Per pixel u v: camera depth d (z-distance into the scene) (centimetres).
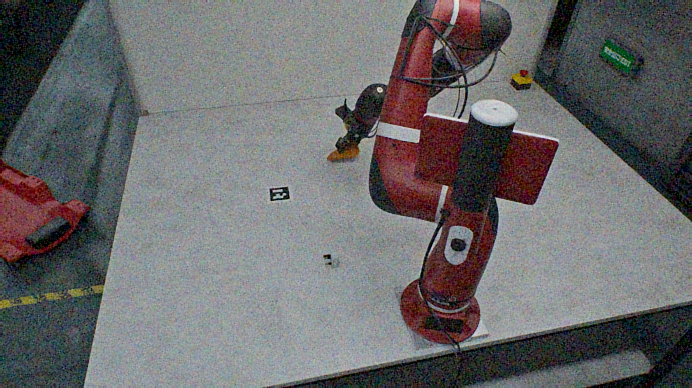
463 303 110.0
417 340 114.6
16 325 207.2
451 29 101.1
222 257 135.7
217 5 172.4
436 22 98.8
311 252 137.9
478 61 115.7
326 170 168.0
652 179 296.8
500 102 83.1
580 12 356.5
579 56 363.8
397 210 107.0
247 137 182.8
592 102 356.6
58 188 278.0
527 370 171.6
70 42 435.6
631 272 134.7
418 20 98.5
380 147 105.9
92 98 358.6
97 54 417.4
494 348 178.2
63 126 328.4
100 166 294.9
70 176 286.7
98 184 281.5
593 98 355.0
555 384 167.7
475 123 81.1
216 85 193.1
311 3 179.5
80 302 217.1
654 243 143.7
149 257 135.2
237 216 148.9
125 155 304.2
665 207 156.6
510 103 207.5
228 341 115.1
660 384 192.6
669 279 133.0
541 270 134.6
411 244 141.3
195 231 143.5
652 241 144.4
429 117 89.1
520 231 146.5
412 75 100.8
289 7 178.7
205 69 187.5
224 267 132.9
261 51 187.8
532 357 175.6
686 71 277.8
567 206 155.9
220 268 132.6
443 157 93.2
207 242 140.1
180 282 128.6
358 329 118.5
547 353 177.0
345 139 155.2
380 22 190.8
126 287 126.9
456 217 95.3
